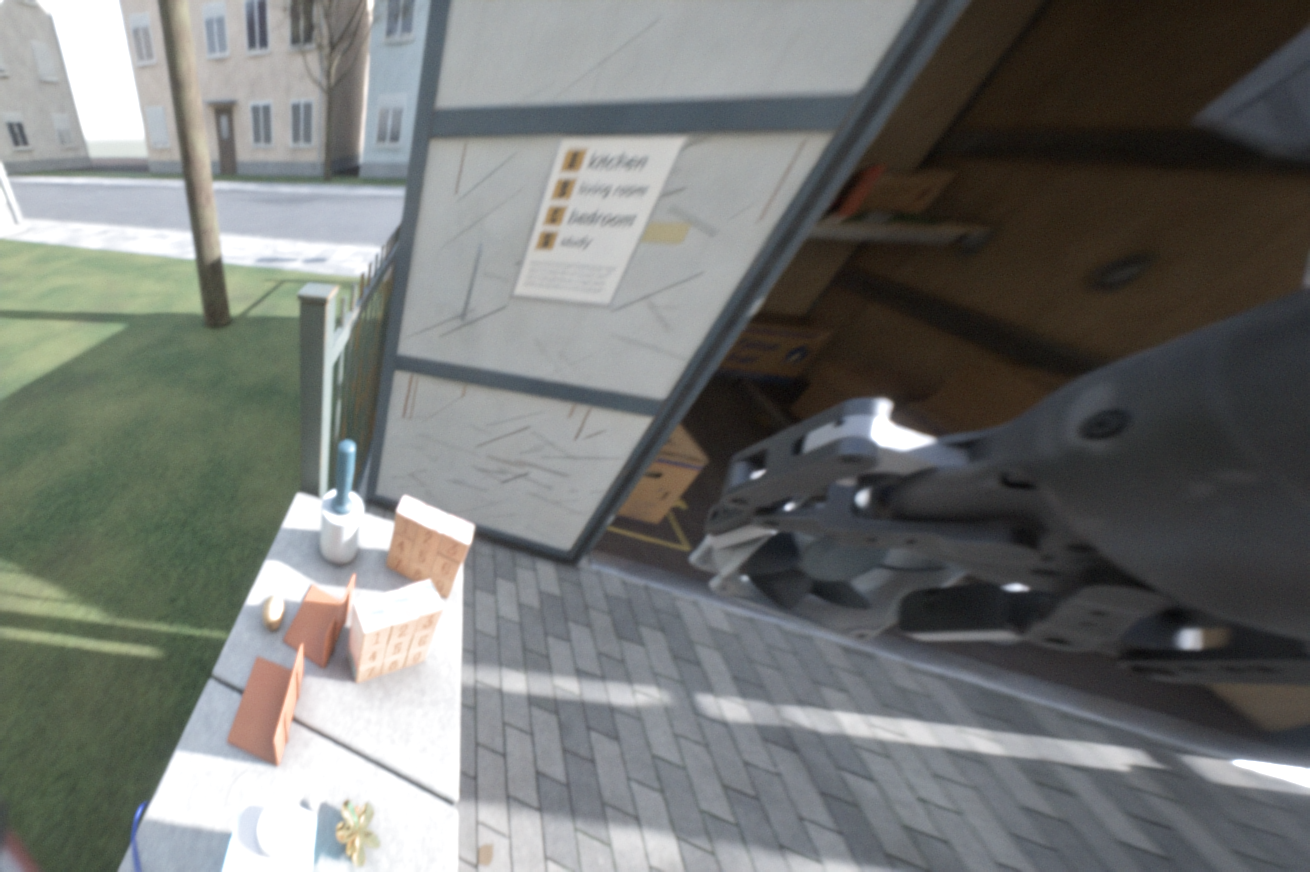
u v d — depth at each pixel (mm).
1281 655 117
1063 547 127
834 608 213
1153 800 1121
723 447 2374
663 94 924
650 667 1416
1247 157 1445
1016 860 1034
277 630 648
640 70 919
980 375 1776
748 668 1409
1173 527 97
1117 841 1058
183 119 3031
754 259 1008
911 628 189
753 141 908
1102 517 106
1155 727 1251
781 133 886
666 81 912
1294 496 84
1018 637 159
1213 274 1467
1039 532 127
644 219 1049
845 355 2695
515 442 1542
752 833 1081
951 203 2282
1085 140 1832
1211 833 1068
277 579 722
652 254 1083
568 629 1528
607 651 1461
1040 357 1838
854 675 1386
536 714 1308
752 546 207
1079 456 109
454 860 442
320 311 657
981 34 2162
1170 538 98
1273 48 1438
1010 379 1688
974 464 129
